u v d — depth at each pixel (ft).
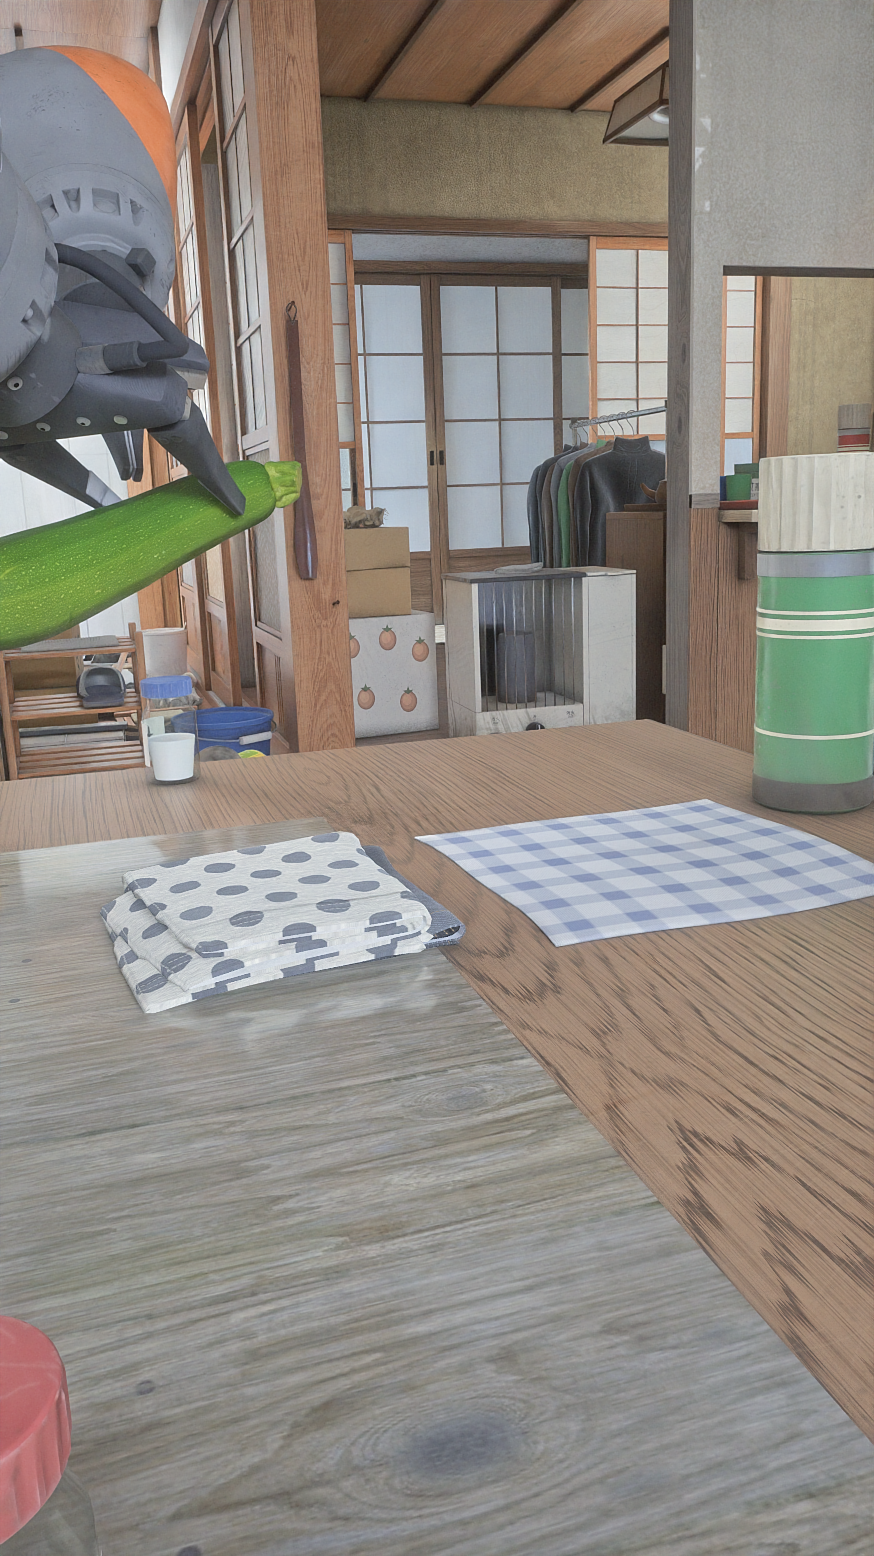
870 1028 1.591
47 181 2.225
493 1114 1.385
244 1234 1.174
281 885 1.965
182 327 13.262
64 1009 1.732
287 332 7.687
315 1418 0.933
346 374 16.816
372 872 2.013
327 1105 1.422
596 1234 1.151
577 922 2.020
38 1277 1.120
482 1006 1.684
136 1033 1.642
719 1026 1.615
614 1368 0.973
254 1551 0.815
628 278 17.707
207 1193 1.248
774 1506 0.835
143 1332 1.039
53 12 12.168
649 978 1.785
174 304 13.244
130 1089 1.482
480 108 16.527
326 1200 1.226
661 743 3.479
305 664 8.266
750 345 18.627
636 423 18.211
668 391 9.028
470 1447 0.898
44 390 1.564
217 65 9.342
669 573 9.306
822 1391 0.939
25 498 18.505
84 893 2.266
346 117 16.050
